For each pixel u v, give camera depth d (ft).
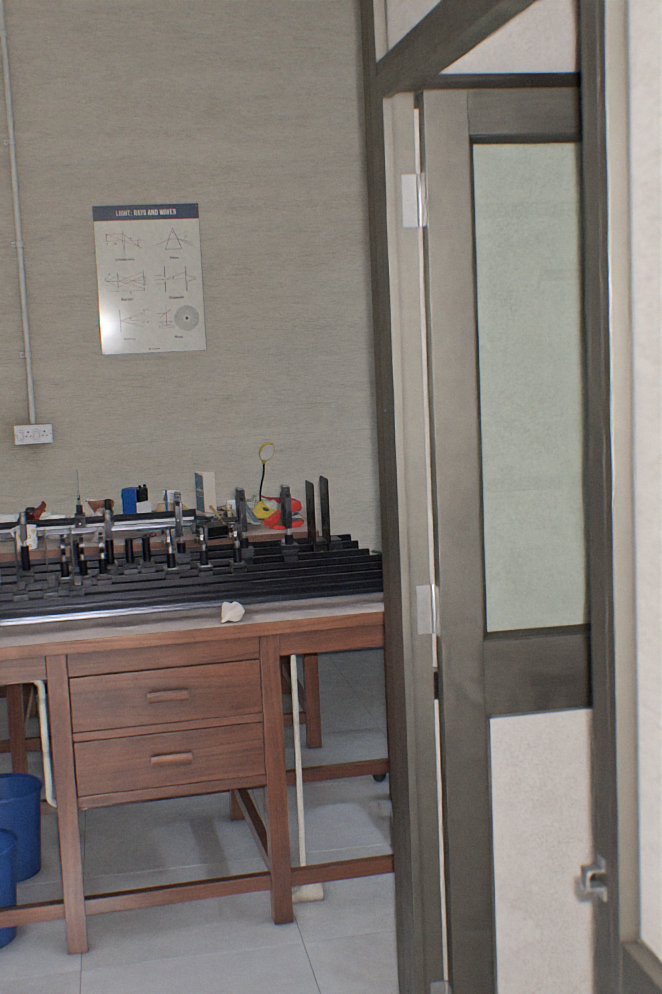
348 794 15.384
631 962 4.993
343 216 21.085
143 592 11.834
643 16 4.517
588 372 5.020
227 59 20.454
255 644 11.776
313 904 12.525
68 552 16.121
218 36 20.386
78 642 11.312
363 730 17.750
